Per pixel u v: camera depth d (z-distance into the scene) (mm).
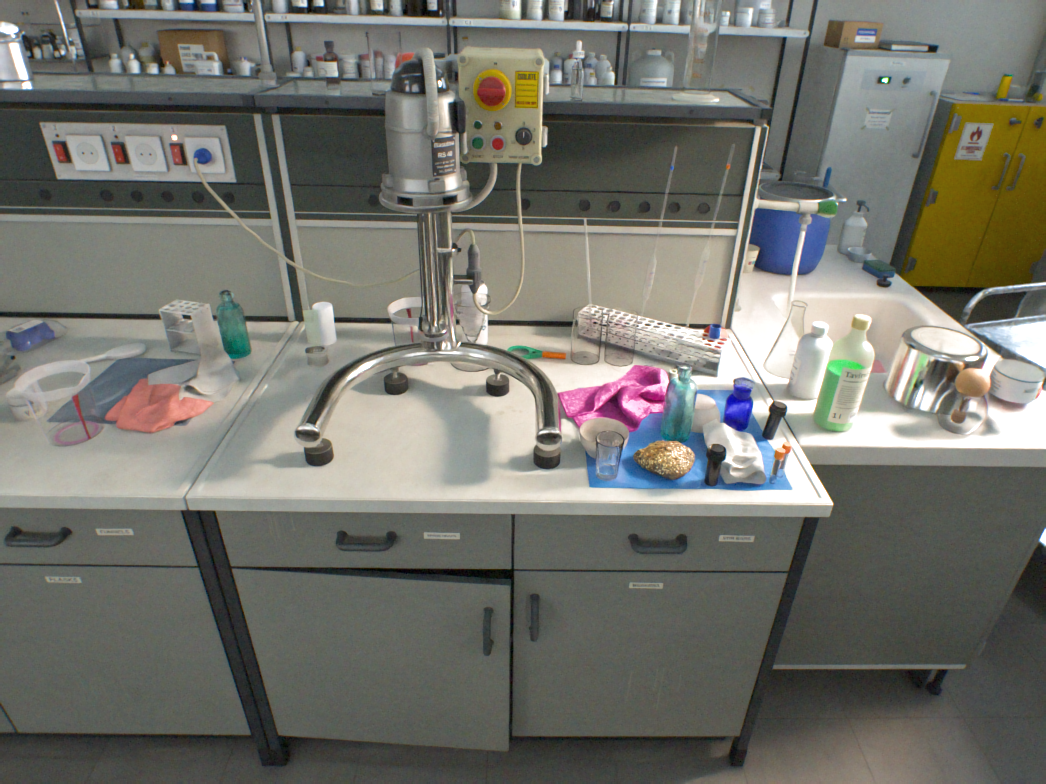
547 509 1275
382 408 1525
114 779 1690
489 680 1516
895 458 1471
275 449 1382
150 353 1714
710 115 1543
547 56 4388
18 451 1351
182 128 1625
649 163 1691
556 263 1822
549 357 1744
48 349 1718
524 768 1747
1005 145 4105
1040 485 1555
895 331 2168
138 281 1829
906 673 2022
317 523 1323
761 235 2281
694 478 1336
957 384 1467
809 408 1574
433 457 1374
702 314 1905
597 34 4328
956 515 1597
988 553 1661
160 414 1433
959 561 1673
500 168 1691
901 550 1651
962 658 1862
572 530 1342
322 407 1326
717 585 1426
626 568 1397
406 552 1365
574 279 1846
